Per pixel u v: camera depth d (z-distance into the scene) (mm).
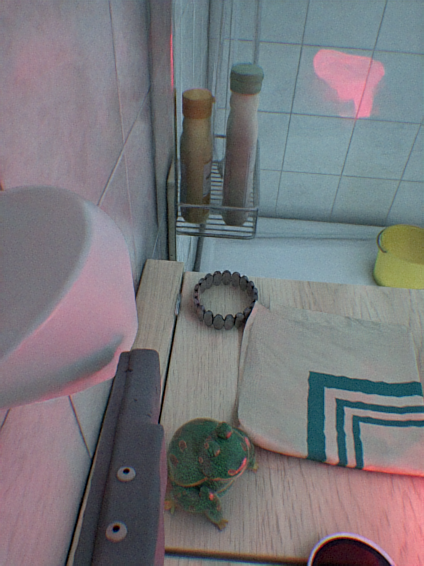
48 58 220
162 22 433
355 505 342
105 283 86
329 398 403
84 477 345
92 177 308
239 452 306
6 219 74
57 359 92
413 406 394
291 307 483
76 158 273
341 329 461
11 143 191
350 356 437
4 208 74
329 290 507
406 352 438
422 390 418
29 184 211
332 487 351
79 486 333
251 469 359
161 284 503
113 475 91
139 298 486
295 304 489
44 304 71
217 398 403
